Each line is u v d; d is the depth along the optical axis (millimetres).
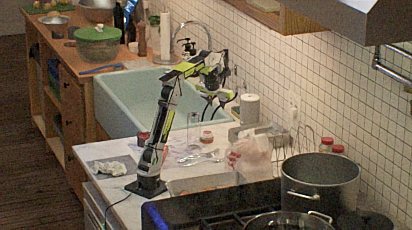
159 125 3579
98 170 3742
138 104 5014
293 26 3227
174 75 3525
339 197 3052
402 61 3090
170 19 5282
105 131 4786
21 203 5464
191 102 4723
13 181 5752
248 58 4304
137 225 3299
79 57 5207
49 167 5956
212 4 4638
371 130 3342
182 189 3528
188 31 5025
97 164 3770
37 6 6212
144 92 5009
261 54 4160
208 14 4709
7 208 5401
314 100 3732
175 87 3513
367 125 3364
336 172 3280
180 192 3526
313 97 3737
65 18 5776
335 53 3515
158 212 3150
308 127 3817
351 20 2092
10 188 5656
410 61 3046
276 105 4083
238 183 3581
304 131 3803
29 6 6257
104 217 3622
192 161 3835
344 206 3081
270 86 4116
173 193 3516
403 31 2082
